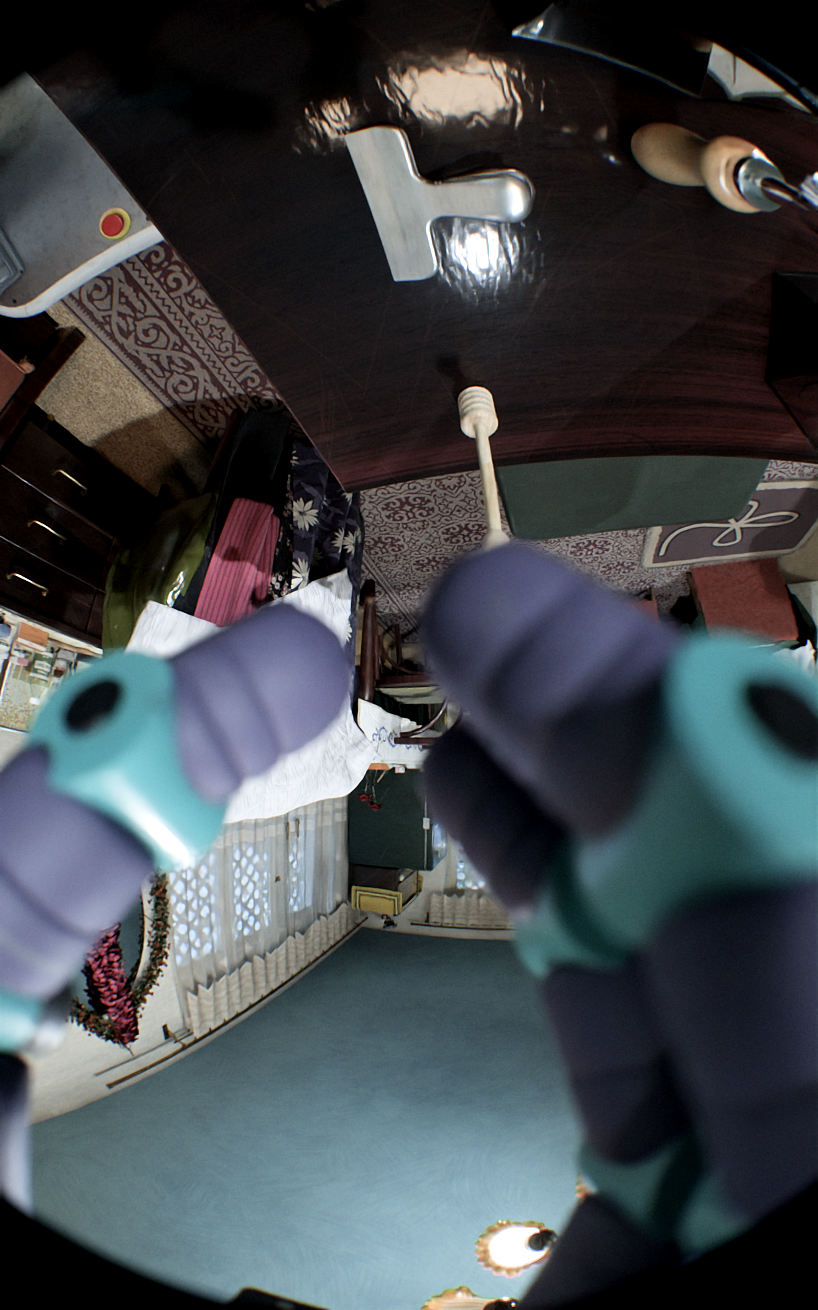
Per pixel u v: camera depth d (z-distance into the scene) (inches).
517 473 19.16
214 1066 35.48
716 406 6.37
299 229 3.83
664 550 52.08
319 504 29.18
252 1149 18.14
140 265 14.94
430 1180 15.44
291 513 27.77
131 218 7.52
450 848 123.89
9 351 13.10
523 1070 39.15
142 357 23.17
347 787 35.43
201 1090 28.14
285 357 6.50
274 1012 58.31
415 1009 64.54
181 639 21.19
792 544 43.49
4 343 12.37
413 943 103.38
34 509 24.68
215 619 23.45
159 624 20.64
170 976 43.37
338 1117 28.56
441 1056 46.34
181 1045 37.53
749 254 2.55
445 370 6.95
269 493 30.04
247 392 29.39
